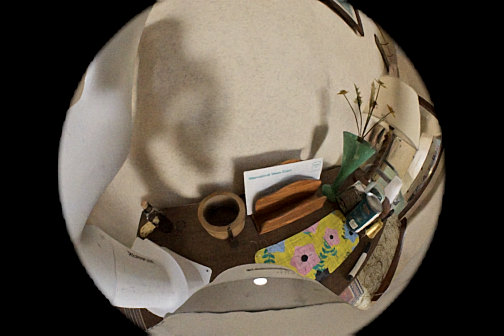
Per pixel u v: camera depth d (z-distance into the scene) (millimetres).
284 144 290
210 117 189
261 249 188
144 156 174
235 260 168
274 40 113
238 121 214
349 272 108
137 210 243
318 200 221
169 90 126
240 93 178
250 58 136
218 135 218
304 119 258
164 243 166
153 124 149
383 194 175
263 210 234
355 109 290
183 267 101
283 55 140
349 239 177
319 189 326
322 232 209
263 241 204
